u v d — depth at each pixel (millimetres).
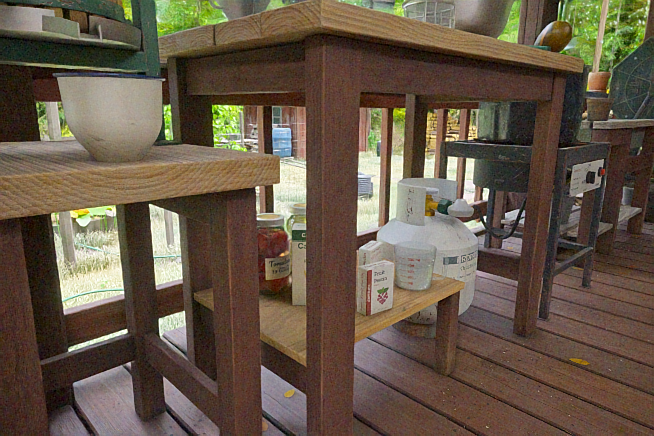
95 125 490
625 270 1969
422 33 732
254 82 787
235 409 681
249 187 595
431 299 1031
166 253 4838
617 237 2486
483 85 959
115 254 4719
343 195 708
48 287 978
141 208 905
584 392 1109
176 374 858
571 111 1483
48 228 959
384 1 1032
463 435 957
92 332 1156
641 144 2427
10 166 471
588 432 972
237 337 660
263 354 900
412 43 721
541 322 1471
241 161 579
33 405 486
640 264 2049
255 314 676
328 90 649
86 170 456
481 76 947
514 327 1389
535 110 1472
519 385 1133
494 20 1009
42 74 991
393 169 12820
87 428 1000
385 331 1399
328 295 722
